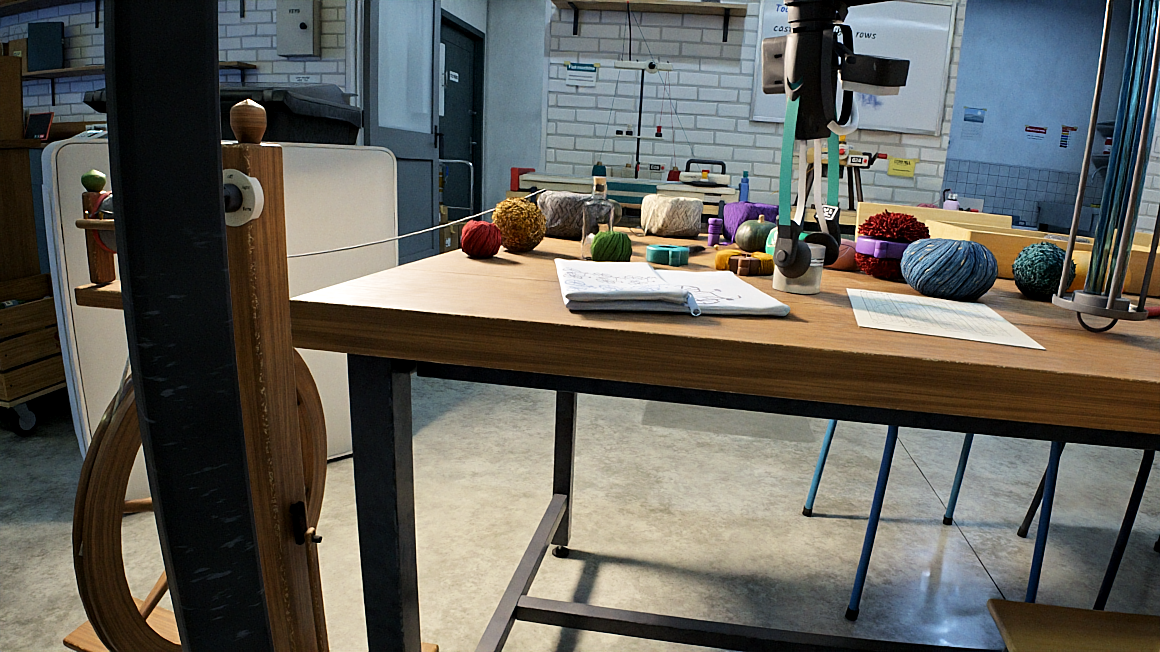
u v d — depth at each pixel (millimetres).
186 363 250
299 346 513
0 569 1213
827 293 700
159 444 250
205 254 246
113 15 206
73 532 622
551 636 1237
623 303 532
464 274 663
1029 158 6051
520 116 6550
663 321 513
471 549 1500
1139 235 1449
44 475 1616
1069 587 1471
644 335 476
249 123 706
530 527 1610
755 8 3041
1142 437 525
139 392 250
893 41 2989
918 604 1398
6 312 1681
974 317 618
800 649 1027
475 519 1628
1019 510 1849
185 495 260
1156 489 2023
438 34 4324
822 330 519
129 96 215
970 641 1279
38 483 1572
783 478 1973
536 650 1197
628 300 530
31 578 1207
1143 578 1509
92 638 918
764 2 3013
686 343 474
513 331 488
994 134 6040
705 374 478
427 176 4440
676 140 3244
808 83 604
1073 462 2219
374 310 497
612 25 3142
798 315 572
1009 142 6039
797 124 623
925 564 1555
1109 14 534
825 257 717
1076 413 451
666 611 1333
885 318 580
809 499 1736
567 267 626
